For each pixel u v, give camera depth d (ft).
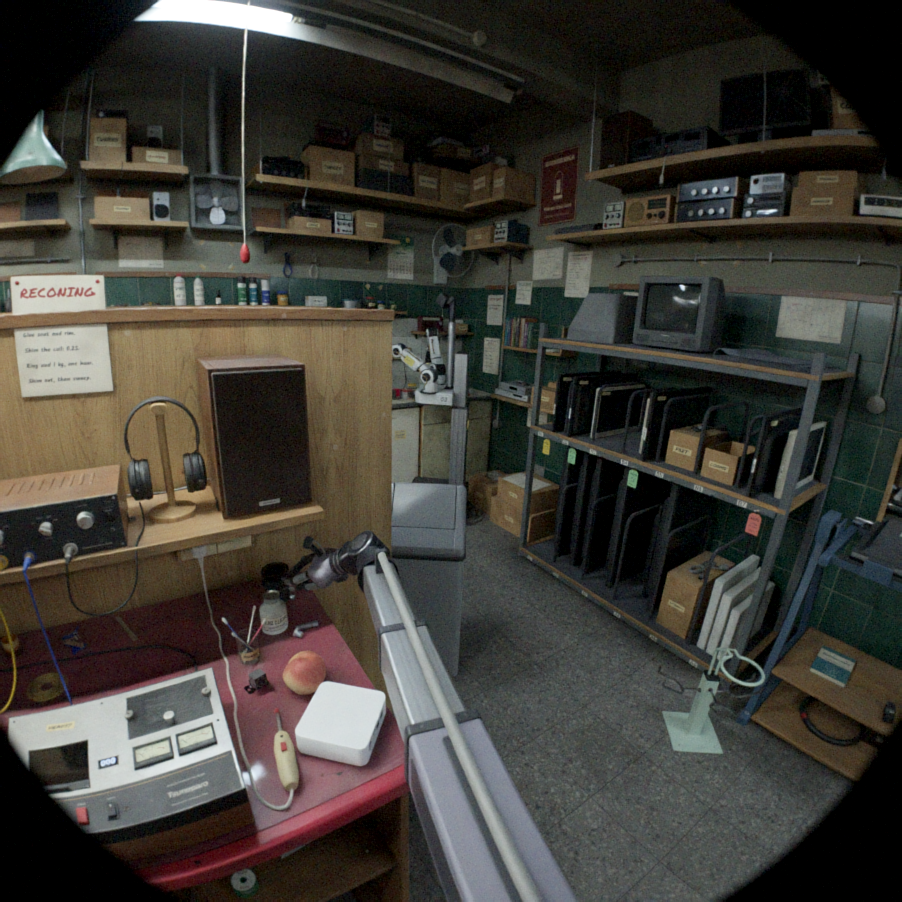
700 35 6.454
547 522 10.779
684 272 8.013
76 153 7.651
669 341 6.906
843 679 5.171
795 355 6.676
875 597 6.001
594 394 8.375
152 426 3.252
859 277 5.735
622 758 5.280
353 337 3.952
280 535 4.055
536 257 10.982
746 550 7.385
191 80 8.394
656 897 3.637
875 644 5.995
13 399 2.690
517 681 6.530
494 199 10.382
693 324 6.609
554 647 7.247
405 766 1.751
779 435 5.832
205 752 2.041
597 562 9.108
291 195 10.168
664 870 3.914
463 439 10.602
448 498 6.184
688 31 6.414
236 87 8.918
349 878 2.735
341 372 3.975
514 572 9.337
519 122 10.747
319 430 4.003
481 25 6.452
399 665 2.063
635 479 7.219
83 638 3.070
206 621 3.416
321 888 2.647
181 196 9.004
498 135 11.425
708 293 6.299
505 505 11.017
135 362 3.080
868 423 5.928
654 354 6.714
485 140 11.862
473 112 10.866
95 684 2.682
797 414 6.076
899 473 5.605
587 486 8.749
